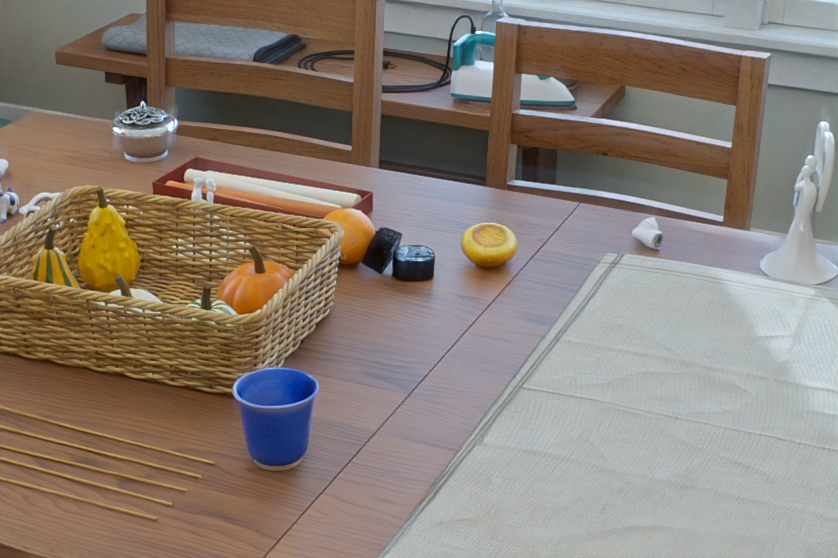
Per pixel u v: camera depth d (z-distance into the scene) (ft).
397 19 12.961
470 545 5.154
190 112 14.157
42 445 5.732
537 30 8.072
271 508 5.394
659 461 5.605
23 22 14.485
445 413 5.949
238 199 7.512
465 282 6.916
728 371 6.173
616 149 8.135
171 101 9.131
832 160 6.690
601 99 12.006
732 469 5.562
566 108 11.788
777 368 6.196
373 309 6.687
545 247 7.235
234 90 8.966
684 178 12.591
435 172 12.654
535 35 8.086
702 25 11.981
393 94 12.073
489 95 11.834
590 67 8.065
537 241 7.291
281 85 8.852
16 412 5.907
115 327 6.049
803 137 12.089
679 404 5.951
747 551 5.136
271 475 5.572
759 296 6.703
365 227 6.952
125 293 6.234
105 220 6.606
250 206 7.434
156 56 8.998
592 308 6.641
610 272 6.926
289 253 6.675
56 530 5.270
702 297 6.693
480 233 7.063
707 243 7.284
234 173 7.854
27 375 6.178
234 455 5.684
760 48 11.895
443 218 7.510
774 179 12.306
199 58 8.975
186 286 6.865
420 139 13.369
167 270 6.886
